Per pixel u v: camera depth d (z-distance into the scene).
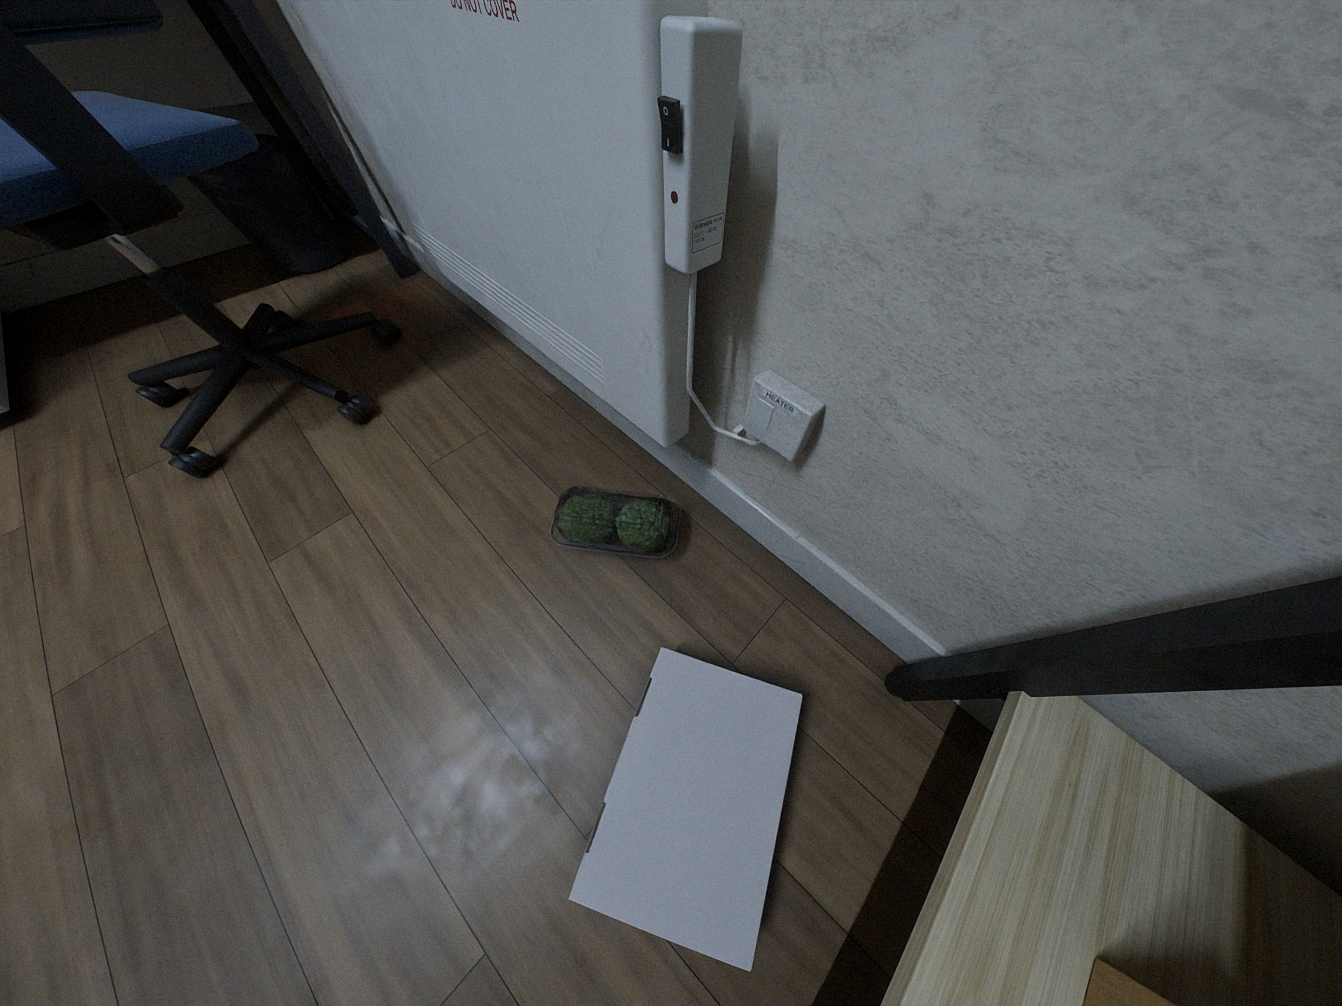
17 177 0.362
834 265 0.293
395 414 0.790
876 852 0.471
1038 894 0.271
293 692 0.504
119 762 0.439
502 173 0.364
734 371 0.461
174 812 0.421
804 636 0.617
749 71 0.241
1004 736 0.333
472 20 0.259
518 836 0.449
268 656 0.524
